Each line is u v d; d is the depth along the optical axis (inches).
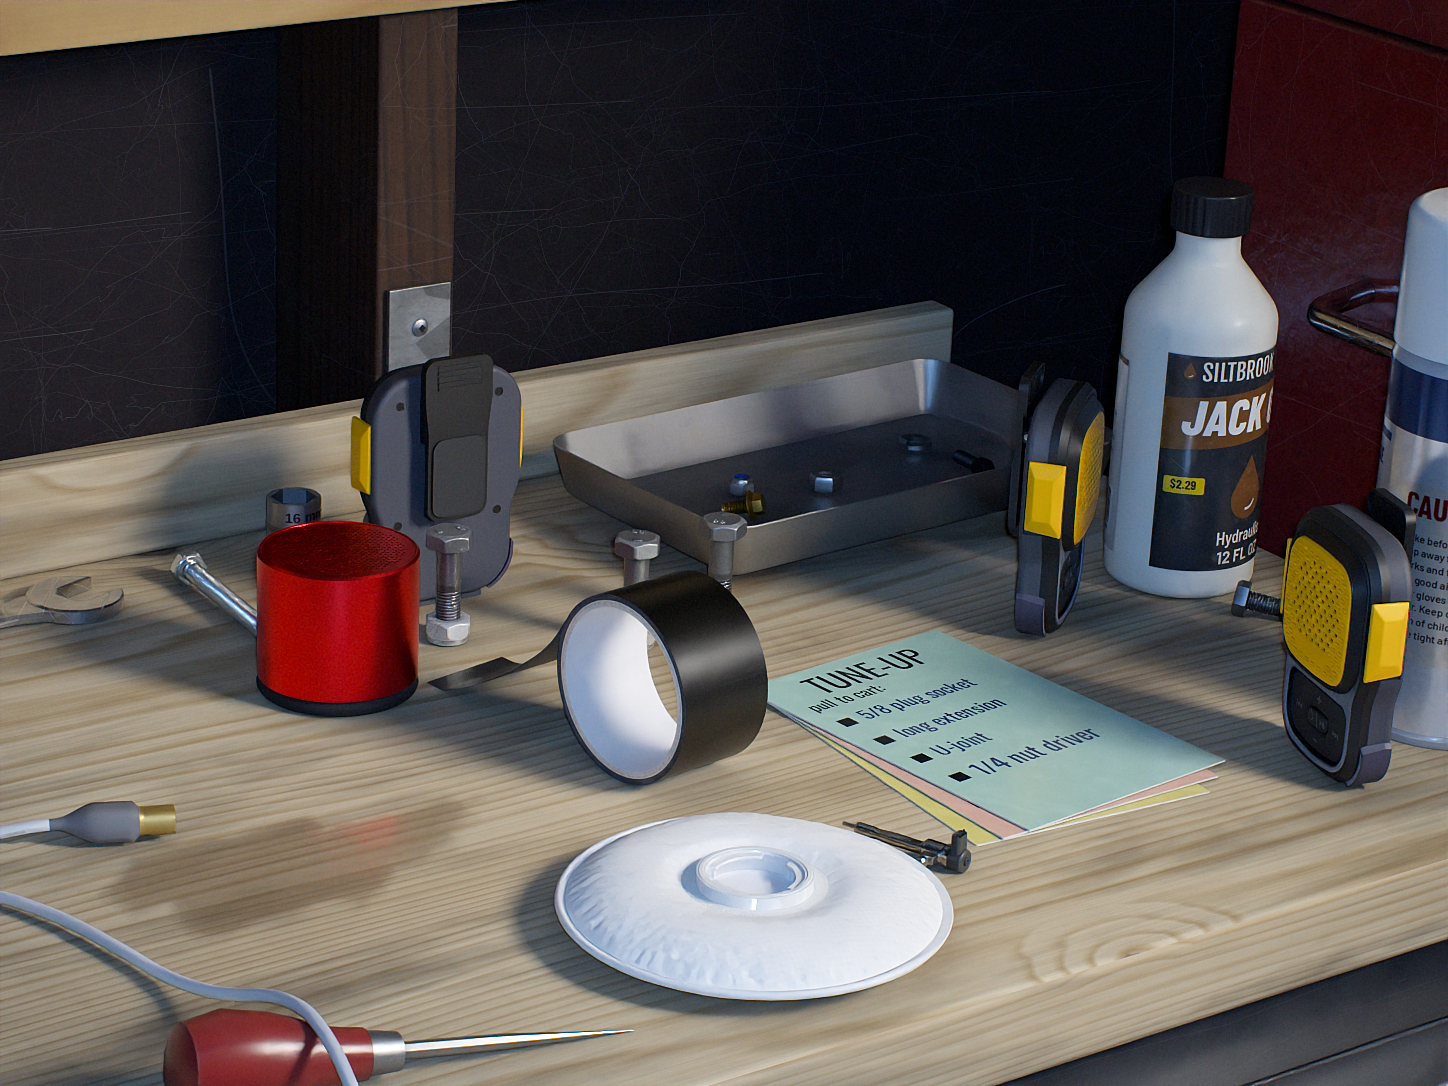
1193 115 75.89
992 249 73.88
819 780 52.72
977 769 53.08
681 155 68.68
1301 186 62.56
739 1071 44.82
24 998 45.69
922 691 55.62
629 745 52.94
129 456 58.90
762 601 58.96
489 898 48.79
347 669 53.67
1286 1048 51.31
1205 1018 50.11
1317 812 52.46
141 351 63.38
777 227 70.54
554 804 51.58
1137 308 58.76
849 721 54.46
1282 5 62.25
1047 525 56.64
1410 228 53.05
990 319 74.45
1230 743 54.58
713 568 57.38
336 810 51.08
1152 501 59.29
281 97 63.10
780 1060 45.13
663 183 68.65
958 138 72.44
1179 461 58.87
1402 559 51.77
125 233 62.47
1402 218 60.75
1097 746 54.02
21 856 49.33
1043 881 50.01
